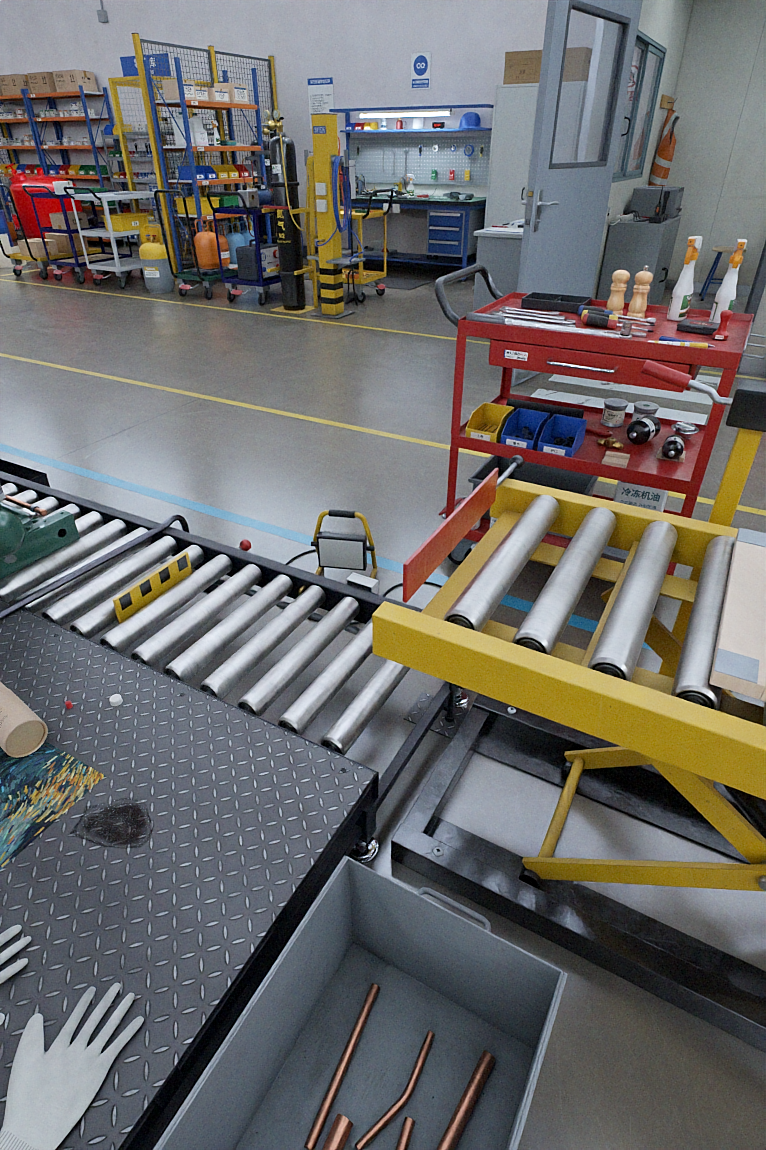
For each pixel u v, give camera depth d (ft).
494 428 6.917
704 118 19.539
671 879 3.631
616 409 6.857
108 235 21.658
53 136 32.363
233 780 4.011
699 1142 3.217
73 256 24.526
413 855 4.325
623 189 17.137
